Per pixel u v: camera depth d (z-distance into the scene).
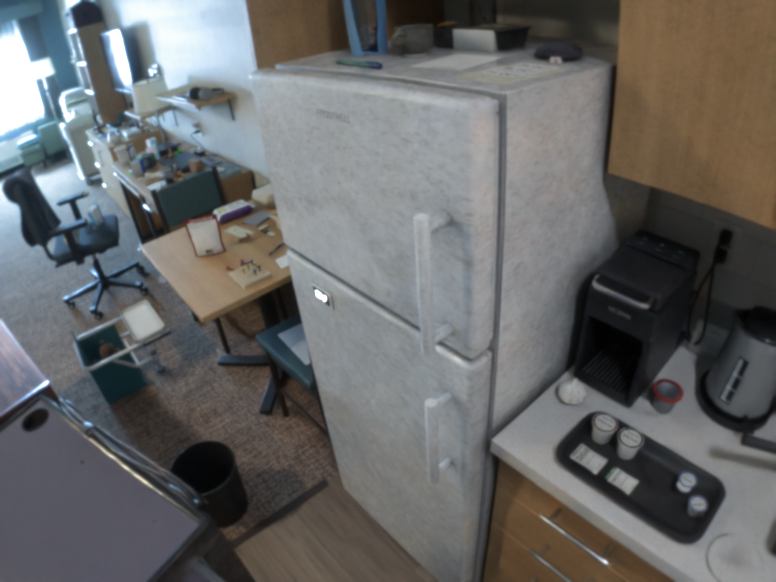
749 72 0.567
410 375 0.991
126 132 3.977
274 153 1.036
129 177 3.088
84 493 0.745
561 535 0.955
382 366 1.073
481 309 0.760
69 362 2.727
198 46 2.765
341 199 0.905
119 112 4.762
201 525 0.688
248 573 0.803
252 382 2.475
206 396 2.416
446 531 1.209
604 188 0.890
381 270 0.904
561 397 0.990
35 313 3.226
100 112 4.631
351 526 1.773
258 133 2.624
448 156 0.645
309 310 1.261
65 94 5.948
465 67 0.768
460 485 1.033
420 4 1.270
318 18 1.104
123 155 3.291
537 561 1.078
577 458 0.879
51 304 3.305
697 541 0.684
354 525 1.776
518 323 0.860
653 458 0.852
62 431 0.866
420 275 0.708
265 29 1.035
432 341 0.777
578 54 0.790
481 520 1.182
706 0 0.566
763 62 0.545
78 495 0.741
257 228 2.230
